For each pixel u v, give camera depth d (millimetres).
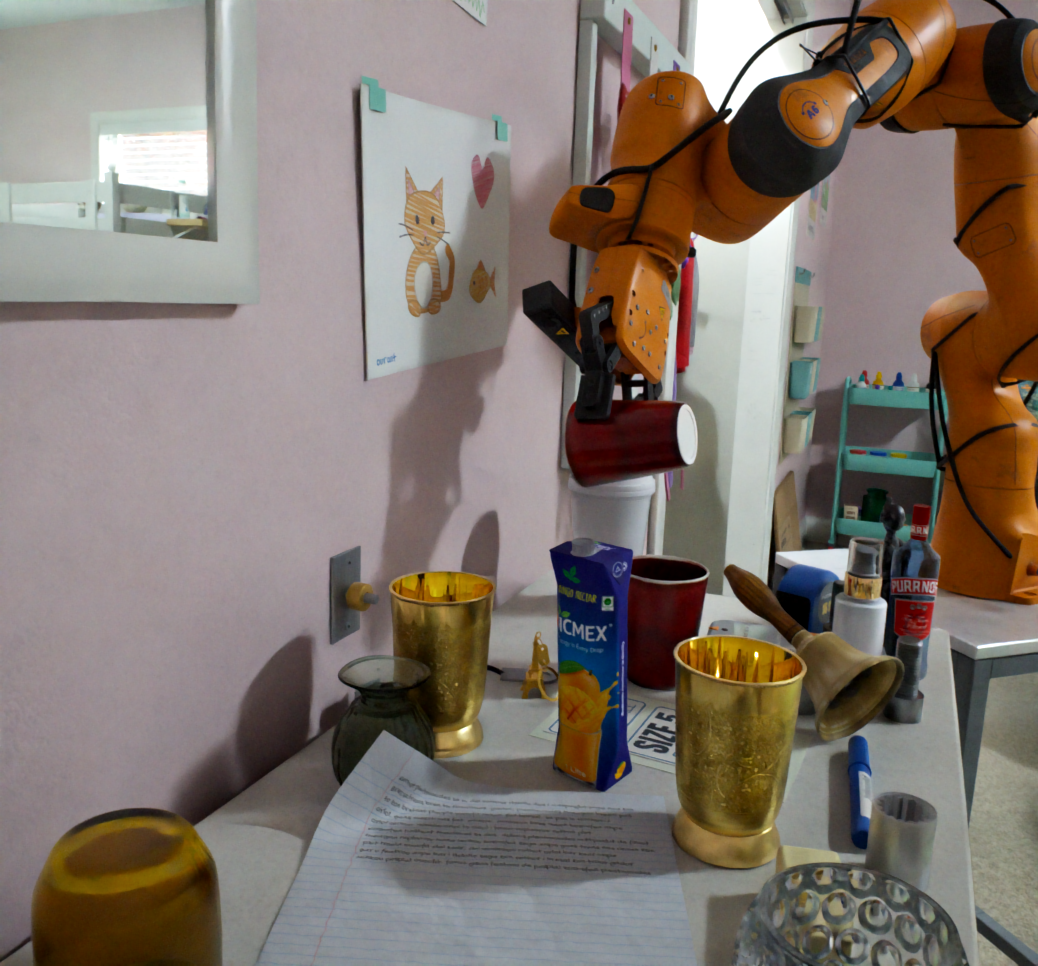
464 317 894
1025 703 2841
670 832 582
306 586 696
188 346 559
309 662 710
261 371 623
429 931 483
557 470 1191
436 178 816
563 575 613
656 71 1306
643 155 863
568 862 547
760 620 984
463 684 659
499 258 952
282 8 607
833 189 4379
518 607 991
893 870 527
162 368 541
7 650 462
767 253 3077
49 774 493
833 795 637
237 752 641
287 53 617
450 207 846
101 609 516
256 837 562
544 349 1105
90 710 516
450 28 818
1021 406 1233
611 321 845
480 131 885
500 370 990
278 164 620
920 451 4491
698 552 3471
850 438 4600
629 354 817
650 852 561
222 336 585
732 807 542
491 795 617
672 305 1606
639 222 838
